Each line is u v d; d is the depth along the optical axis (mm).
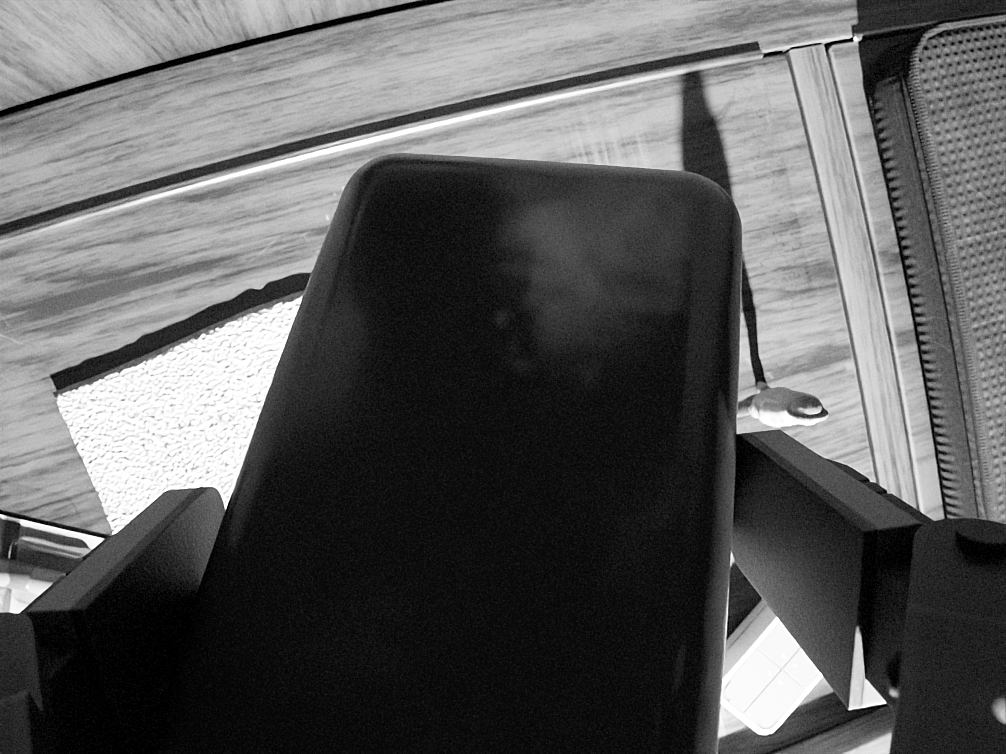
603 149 393
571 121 389
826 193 415
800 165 411
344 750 70
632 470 81
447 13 374
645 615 73
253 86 363
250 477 86
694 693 70
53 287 356
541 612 74
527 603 75
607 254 95
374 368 91
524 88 384
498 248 98
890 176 409
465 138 382
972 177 378
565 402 86
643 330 89
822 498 72
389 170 108
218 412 371
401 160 109
